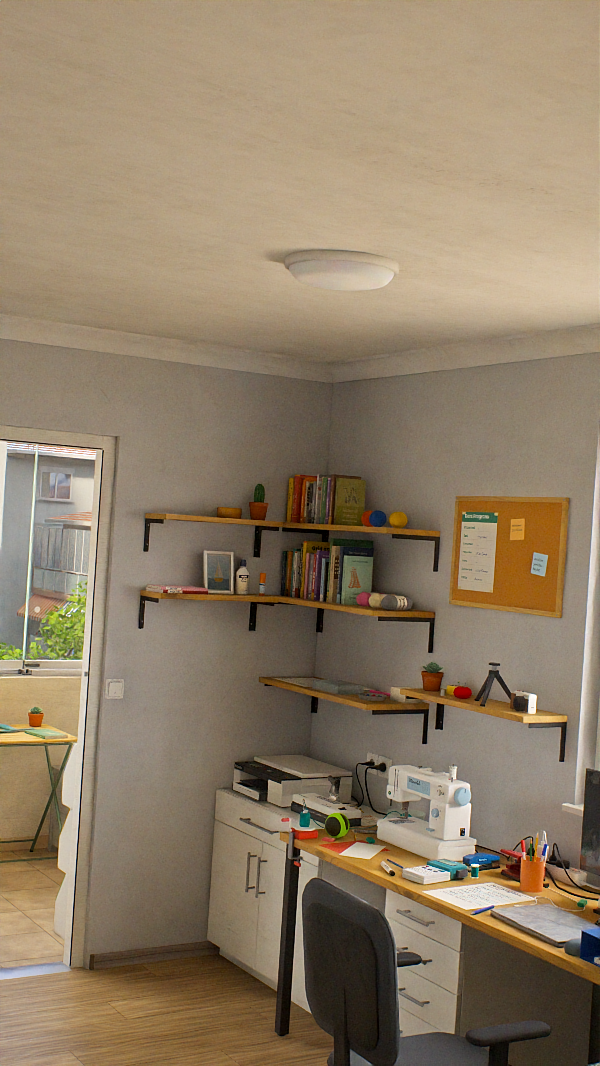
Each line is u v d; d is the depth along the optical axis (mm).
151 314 4860
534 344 4770
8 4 1995
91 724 5448
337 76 2216
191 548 5626
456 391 5197
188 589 5432
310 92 2305
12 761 7276
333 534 5898
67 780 5860
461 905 4031
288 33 2039
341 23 1986
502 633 4884
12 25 2080
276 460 5827
